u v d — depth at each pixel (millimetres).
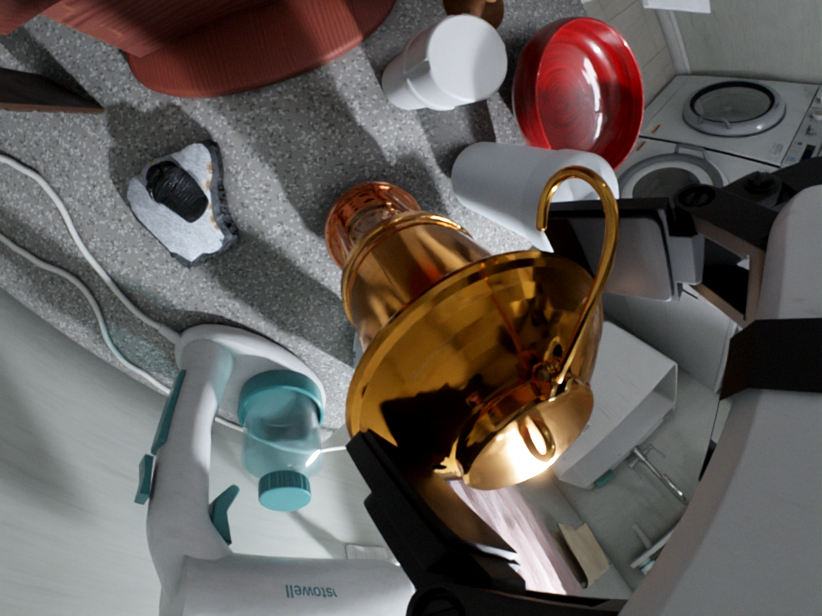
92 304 196
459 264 99
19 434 121
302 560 148
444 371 71
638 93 232
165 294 227
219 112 184
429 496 54
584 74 245
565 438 85
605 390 991
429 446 77
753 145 789
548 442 71
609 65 236
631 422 1207
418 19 196
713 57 1014
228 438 317
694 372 1085
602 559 676
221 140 194
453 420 73
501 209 197
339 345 314
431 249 112
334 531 325
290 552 257
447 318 71
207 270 234
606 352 1073
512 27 218
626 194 1095
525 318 73
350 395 78
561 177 53
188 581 92
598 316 93
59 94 109
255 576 116
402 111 230
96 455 171
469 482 76
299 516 307
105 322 212
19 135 117
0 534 74
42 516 103
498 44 135
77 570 99
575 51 229
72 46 111
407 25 196
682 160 974
